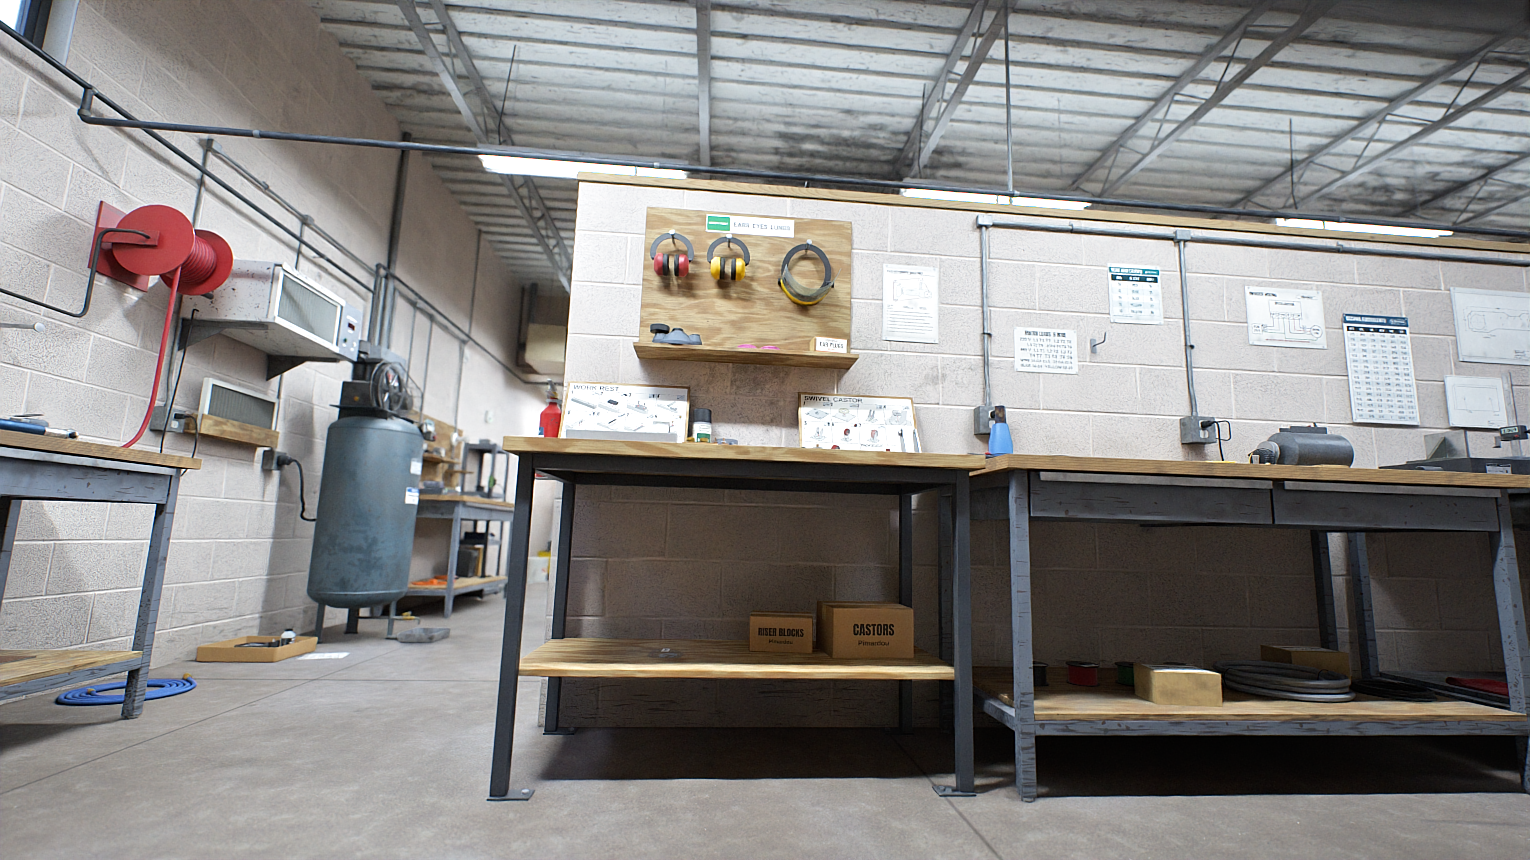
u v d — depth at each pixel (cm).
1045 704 181.6
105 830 139.7
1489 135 465.8
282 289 307.2
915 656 205.4
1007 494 193.5
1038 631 243.4
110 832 138.9
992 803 167.5
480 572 638.2
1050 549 248.4
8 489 176.0
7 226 225.9
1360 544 252.2
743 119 475.0
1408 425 271.1
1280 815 165.0
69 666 195.0
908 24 385.2
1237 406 264.7
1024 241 266.1
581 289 245.3
